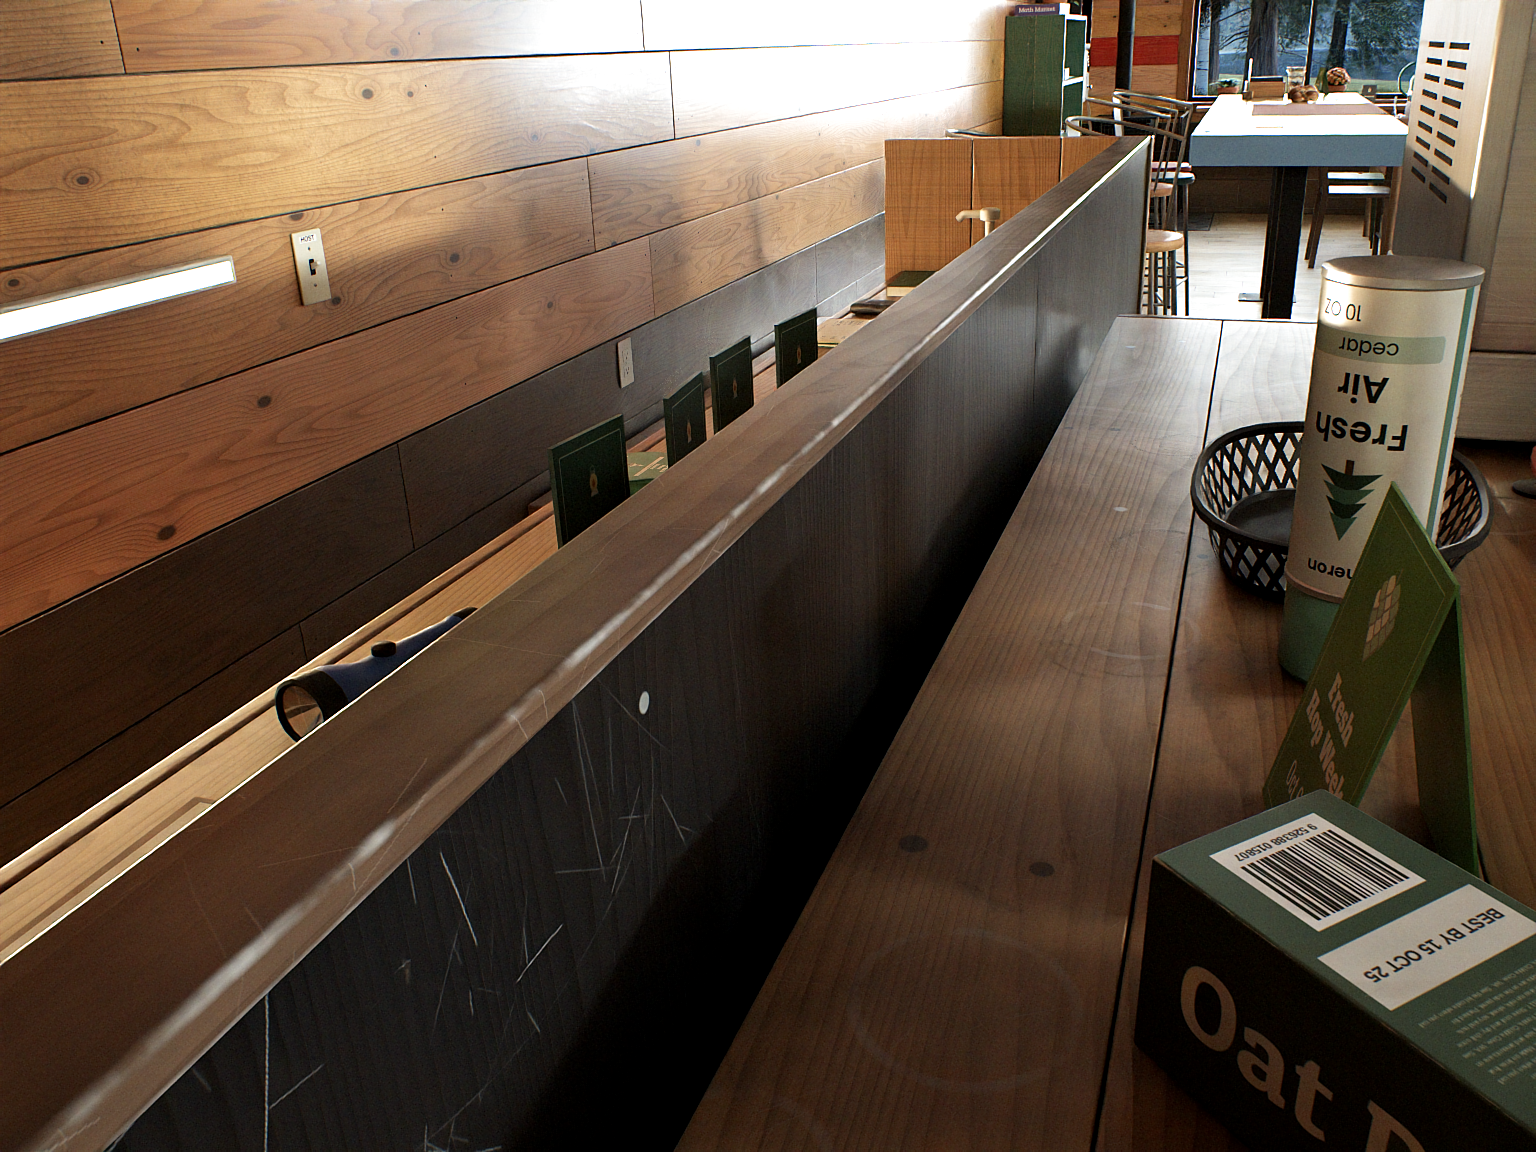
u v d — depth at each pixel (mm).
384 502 2314
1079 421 1051
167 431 1818
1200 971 361
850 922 462
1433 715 450
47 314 1568
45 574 1648
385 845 255
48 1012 207
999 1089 385
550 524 1044
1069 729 584
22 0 1526
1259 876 359
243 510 1979
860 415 553
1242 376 1168
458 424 2513
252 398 1973
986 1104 379
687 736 409
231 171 1881
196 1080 214
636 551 391
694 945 434
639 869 384
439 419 2452
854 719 607
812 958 444
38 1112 187
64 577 1676
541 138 2696
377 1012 263
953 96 6270
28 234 1572
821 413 530
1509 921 335
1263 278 6774
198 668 1921
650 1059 407
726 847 455
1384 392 538
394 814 260
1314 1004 322
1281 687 613
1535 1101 278
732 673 443
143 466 1783
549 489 2883
